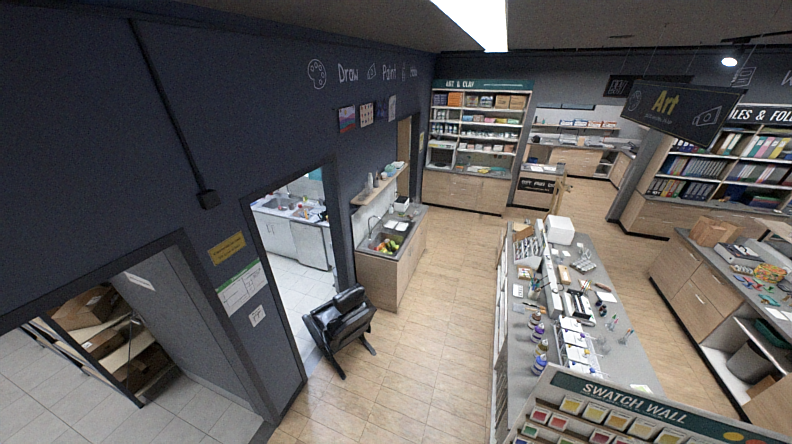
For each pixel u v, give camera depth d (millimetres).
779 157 3916
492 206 5451
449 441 2221
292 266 4184
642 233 4819
